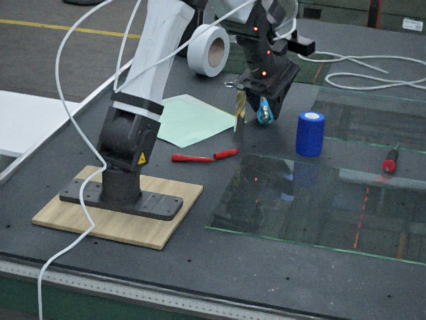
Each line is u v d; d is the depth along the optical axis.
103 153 1.407
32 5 5.755
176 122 1.772
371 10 3.149
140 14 5.657
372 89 2.034
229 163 1.616
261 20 1.611
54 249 1.304
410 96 2.007
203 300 1.223
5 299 1.325
